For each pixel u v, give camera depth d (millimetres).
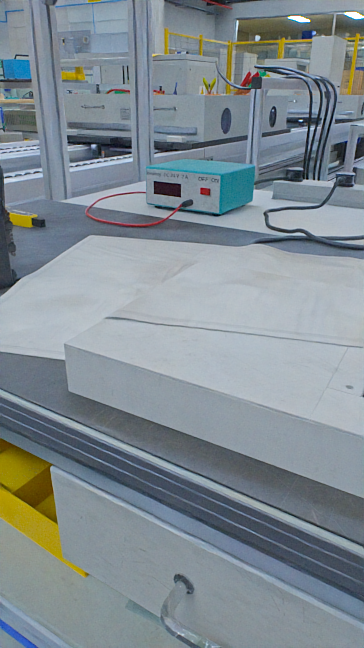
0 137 3894
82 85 3440
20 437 390
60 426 326
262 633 327
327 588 274
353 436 251
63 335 432
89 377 336
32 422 342
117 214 865
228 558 318
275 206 938
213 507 275
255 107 1788
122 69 4556
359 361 316
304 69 9154
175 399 304
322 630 295
